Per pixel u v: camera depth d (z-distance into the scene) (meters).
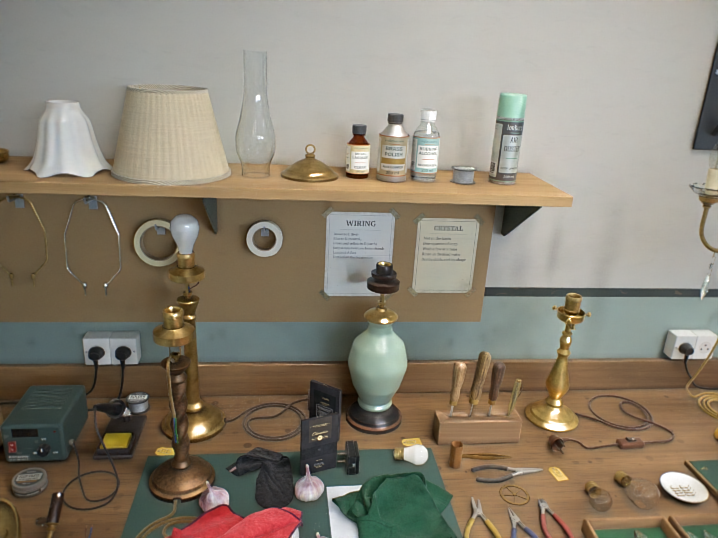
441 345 1.578
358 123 1.355
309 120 1.340
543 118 1.401
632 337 1.641
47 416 1.255
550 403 1.496
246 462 1.287
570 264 1.542
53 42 1.226
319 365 1.534
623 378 1.661
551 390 1.478
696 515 1.182
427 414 1.508
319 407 1.381
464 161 1.415
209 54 1.268
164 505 1.163
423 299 1.498
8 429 1.220
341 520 1.151
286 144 1.352
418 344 1.569
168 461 1.237
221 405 1.494
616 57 1.373
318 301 1.466
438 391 1.604
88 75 1.255
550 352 1.626
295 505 1.182
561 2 1.317
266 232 1.389
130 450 1.296
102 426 1.388
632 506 1.238
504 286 1.541
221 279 1.417
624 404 1.603
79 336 1.450
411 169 1.274
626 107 1.416
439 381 1.593
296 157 1.365
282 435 1.385
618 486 1.293
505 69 1.352
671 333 1.633
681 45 1.381
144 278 1.393
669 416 1.561
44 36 1.220
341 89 1.325
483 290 1.509
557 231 1.505
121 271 1.381
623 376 1.659
